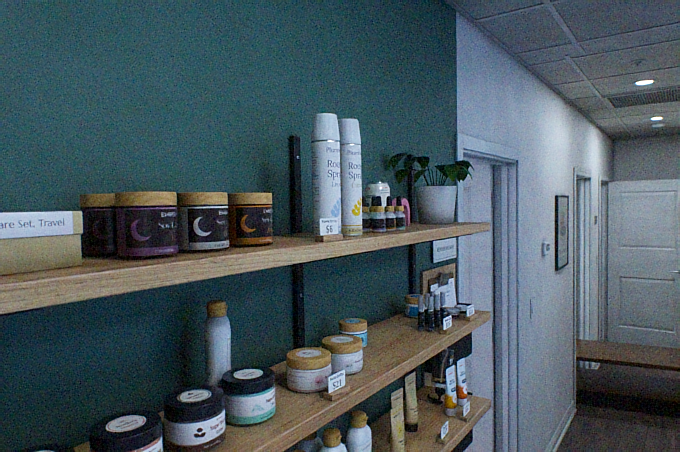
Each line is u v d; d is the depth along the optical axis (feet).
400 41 5.239
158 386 2.854
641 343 19.296
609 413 13.505
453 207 4.874
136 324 2.735
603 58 8.914
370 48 4.741
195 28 3.045
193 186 3.044
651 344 19.091
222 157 3.233
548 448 11.165
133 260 2.042
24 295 1.502
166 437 2.323
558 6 6.476
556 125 11.673
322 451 3.193
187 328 3.017
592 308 16.631
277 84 3.663
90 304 2.521
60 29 2.387
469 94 6.934
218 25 3.195
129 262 1.969
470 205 9.255
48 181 2.349
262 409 2.601
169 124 2.898
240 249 2.460
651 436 12.154
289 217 3.789
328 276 4.213
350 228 3.329
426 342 4.066
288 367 3.077
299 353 3.144
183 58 2.974
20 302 1.493
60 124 2.392
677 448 11.548
